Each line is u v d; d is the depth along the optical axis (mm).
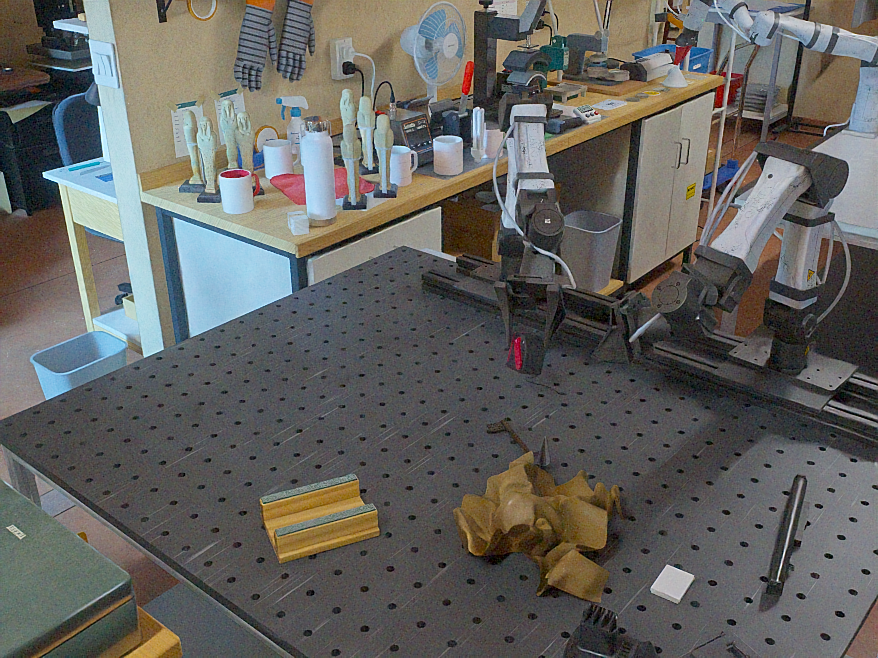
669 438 1576
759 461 1515
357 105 3137
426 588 1256
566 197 3808
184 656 1890
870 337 3115
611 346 1514
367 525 1344
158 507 1416
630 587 1256
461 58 3113
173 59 2532
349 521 1327
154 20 2453
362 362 1819
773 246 4454
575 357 1832
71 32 5322
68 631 883
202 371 1790
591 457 1528
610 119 3230
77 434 1597
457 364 1810
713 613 1212
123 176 2589
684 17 3590
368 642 1171
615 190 3648
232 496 1440
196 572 1287
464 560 1306
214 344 1889
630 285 3802
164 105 2551
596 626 1067
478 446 1558
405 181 2576
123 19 2384
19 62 5215
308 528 1303
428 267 2237
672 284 1381
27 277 4172
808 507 1389
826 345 3066
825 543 1334
